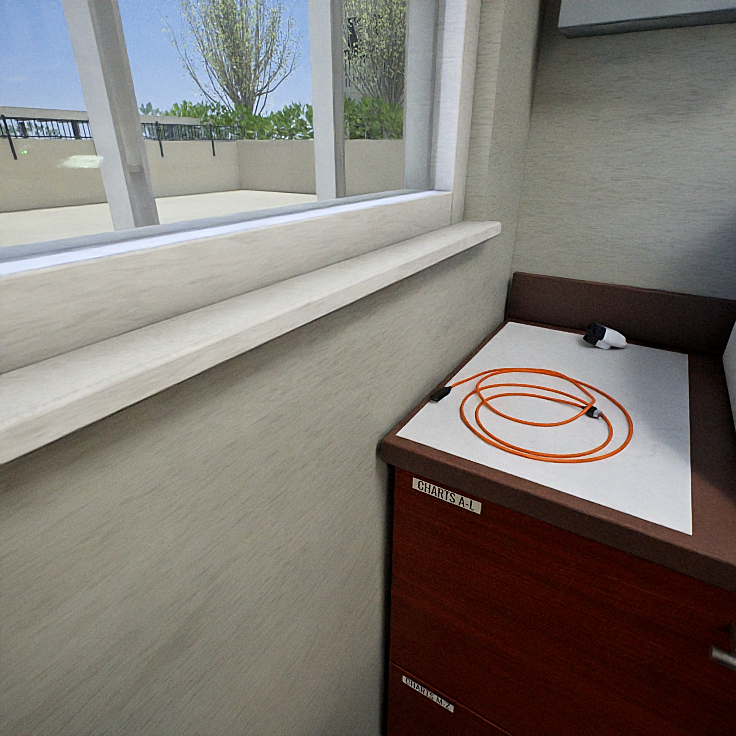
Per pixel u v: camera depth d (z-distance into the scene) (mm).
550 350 768
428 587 610
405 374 580
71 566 252
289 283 377
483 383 660
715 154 680
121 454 263
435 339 641
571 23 649
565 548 476
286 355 369
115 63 2600
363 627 656
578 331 851
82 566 258
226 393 322
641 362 727
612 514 427
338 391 450
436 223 627
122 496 269
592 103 734
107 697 294
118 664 295
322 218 417
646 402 613
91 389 216
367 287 404
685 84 669
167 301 300
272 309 317
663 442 530
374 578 649
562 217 817
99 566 267
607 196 770
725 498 447
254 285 363
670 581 429
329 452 462
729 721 451
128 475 270
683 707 472
